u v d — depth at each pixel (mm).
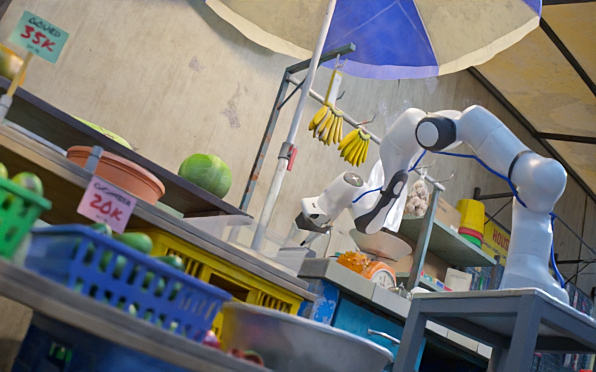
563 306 1123
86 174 1127
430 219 2716
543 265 1311
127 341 676
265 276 1293
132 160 1578
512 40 2310
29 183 758
